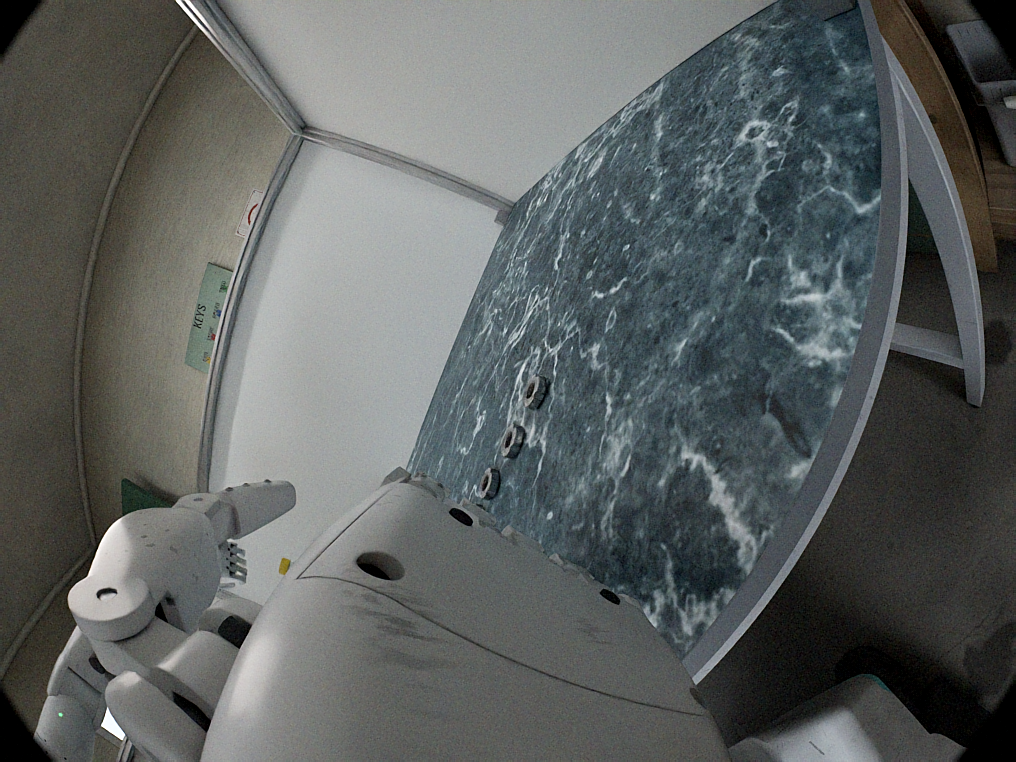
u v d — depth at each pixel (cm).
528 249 50.2
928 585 25.1
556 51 27.3
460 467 42.3
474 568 5.3
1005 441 18.2
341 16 26.8
